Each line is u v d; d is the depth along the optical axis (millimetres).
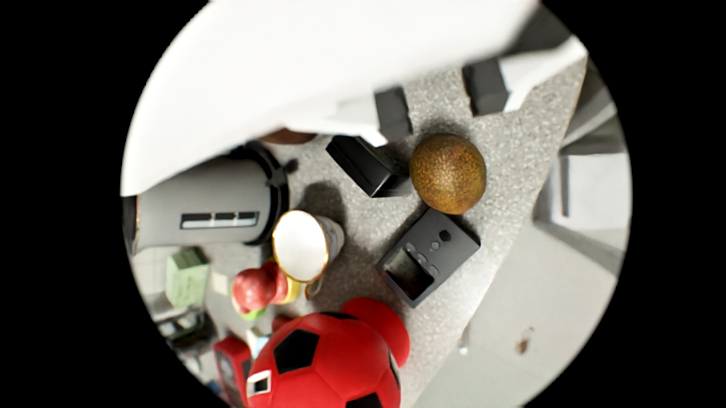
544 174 227
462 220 265
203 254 520
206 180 278
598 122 400
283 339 199
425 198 218
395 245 269
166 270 491
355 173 197
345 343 195
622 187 633
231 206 304
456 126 267
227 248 470
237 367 410
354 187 328
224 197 295
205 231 285
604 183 665
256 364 190
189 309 577
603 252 362
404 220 296
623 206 631
